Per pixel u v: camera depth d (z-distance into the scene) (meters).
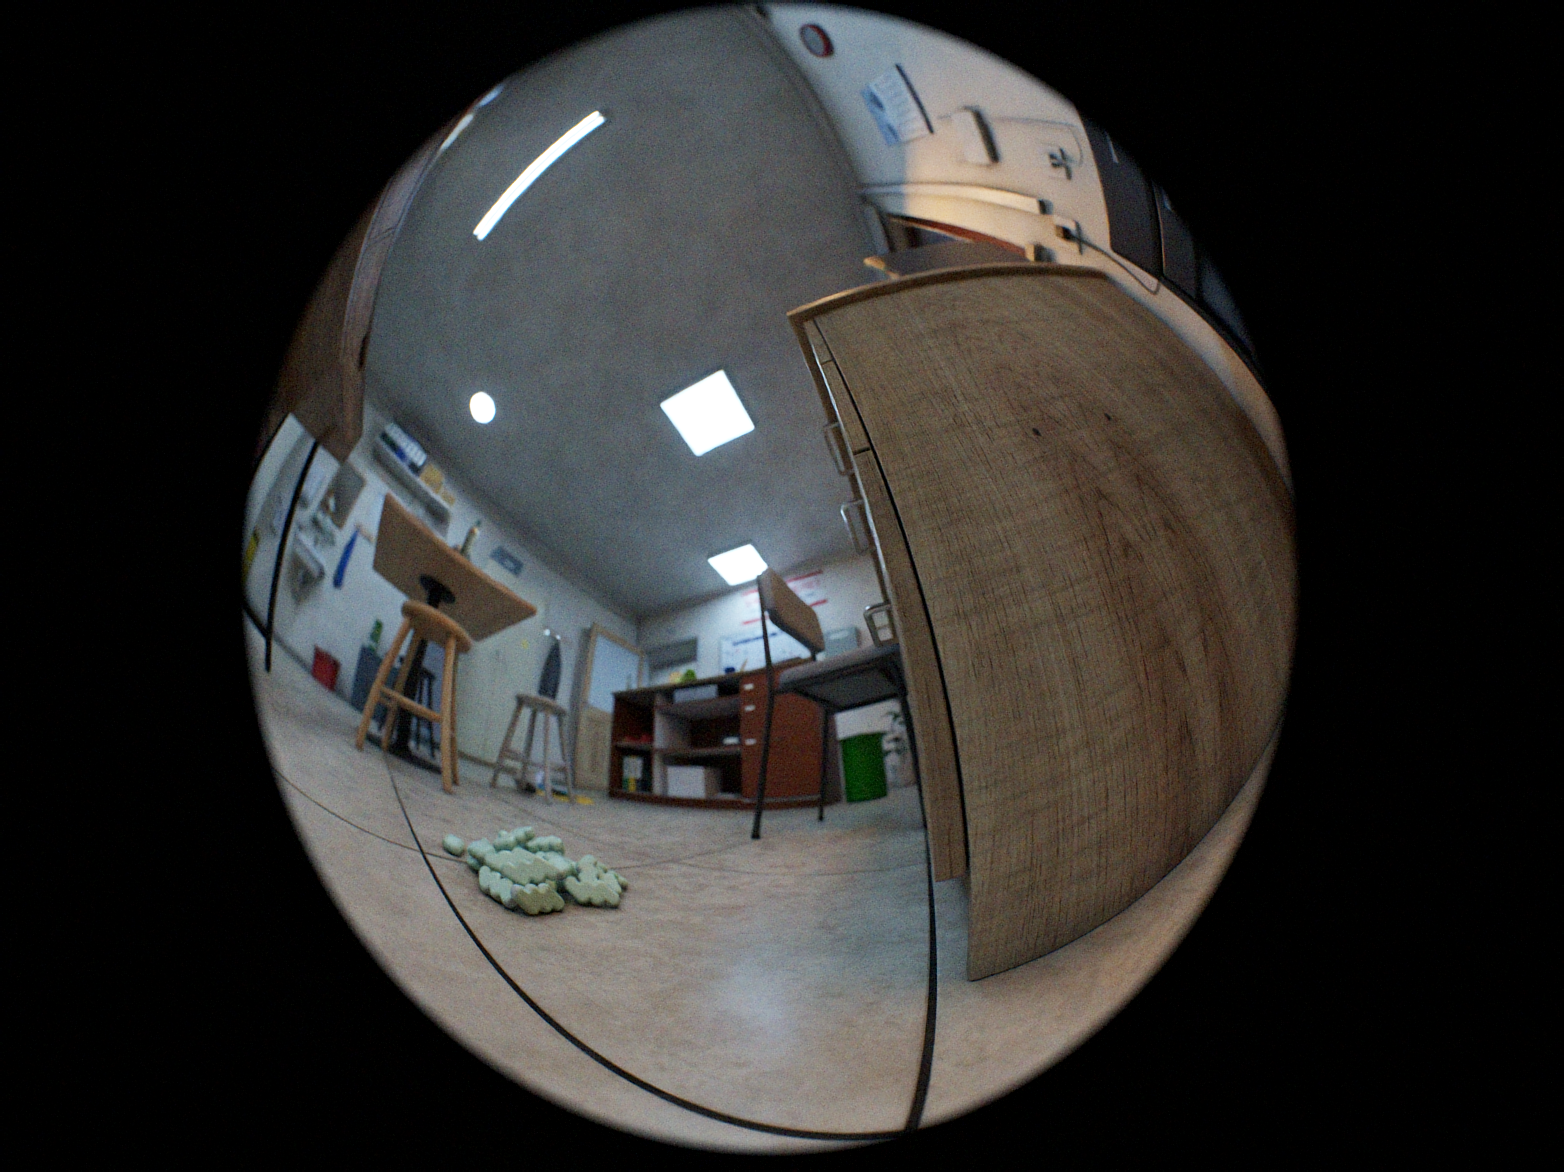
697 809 2.067
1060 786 0.108
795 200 1.308
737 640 4.396
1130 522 0.138
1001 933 0.081
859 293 0.423
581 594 4.308
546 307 1.633
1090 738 0.109
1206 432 0.091
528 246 1.180
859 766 1.888
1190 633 0.084
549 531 3.595
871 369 0.322
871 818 0.947
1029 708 0.137
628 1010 0.068
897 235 1.239
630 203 1.184
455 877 0.126
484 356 1.743
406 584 0.906
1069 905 0.067
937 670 0.173
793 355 2.280
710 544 4.047
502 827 0.393
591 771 3.367
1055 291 0.273
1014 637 0.157
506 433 2.419
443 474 2.384
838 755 2.361
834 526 3.909
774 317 2.024
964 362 0.272
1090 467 0.169
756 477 3.270
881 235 1.228
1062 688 0.131
